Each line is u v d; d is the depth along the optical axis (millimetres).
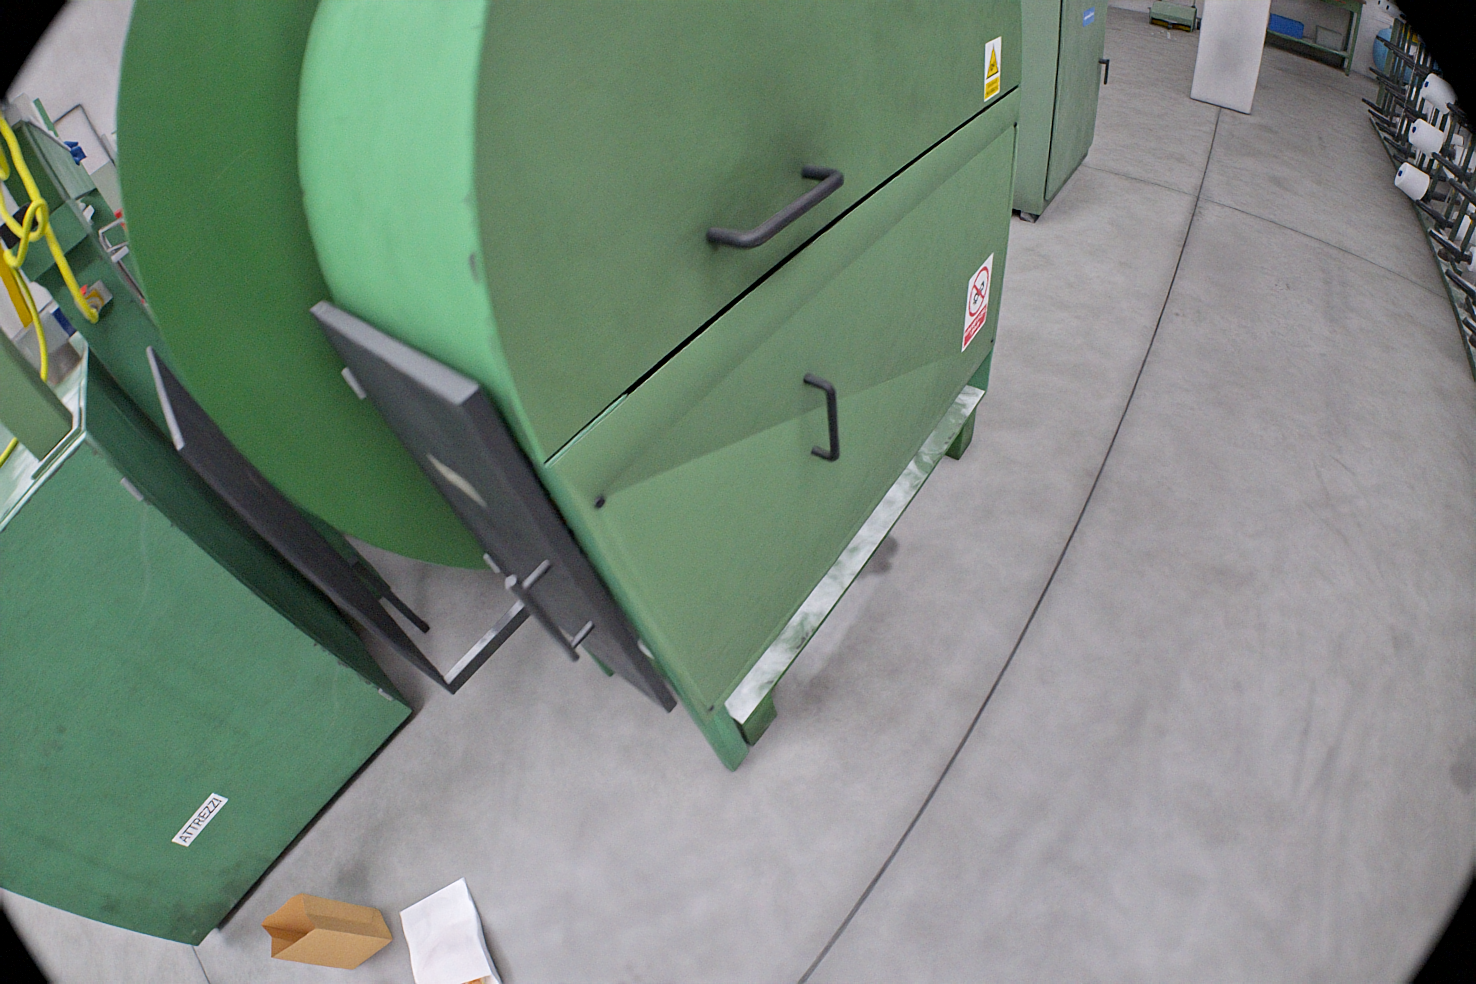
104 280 738
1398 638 929
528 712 1241
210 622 790
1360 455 1233
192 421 652
